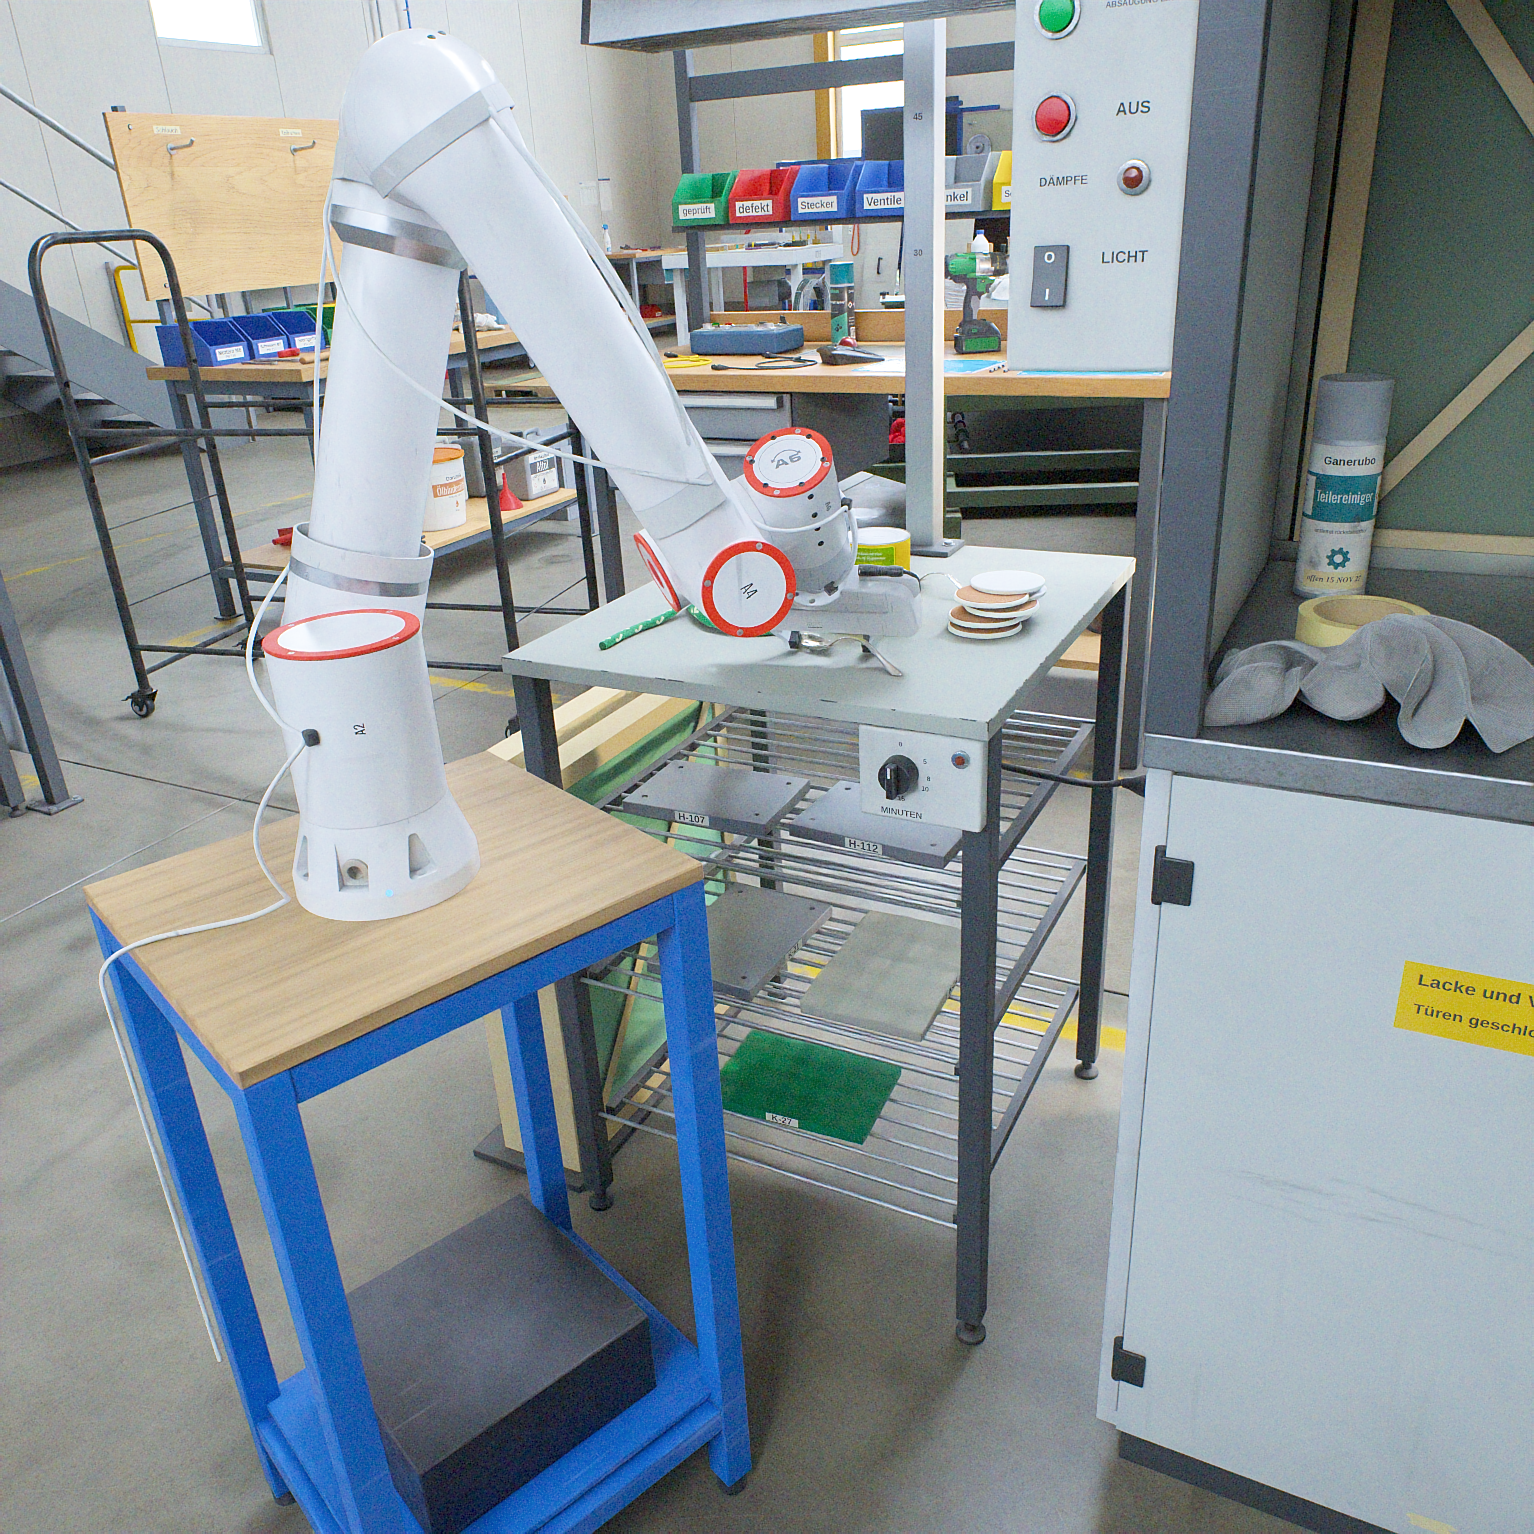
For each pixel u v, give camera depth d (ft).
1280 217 3.525
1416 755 2.955
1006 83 38.223
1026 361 3.014
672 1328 4.511
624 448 3.131
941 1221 4.803
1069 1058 6.491
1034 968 7.255
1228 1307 3.738
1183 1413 3.977
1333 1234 3.478
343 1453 3.171
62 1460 4.661
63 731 11.621
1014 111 2.820
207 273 13.902
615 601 5.177
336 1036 2.825
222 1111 6.465
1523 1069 3.058
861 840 4.599
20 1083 6.772
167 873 3.541
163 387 24.912
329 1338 3.044
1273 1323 3.685
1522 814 2.830
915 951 5.156
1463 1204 3.265
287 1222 2.875
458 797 3.903
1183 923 3.325
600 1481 3.982
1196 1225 3.677
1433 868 2.973
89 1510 4.471
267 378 12.813
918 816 4.029
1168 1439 4.048
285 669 3.047
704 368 10.186
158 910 3.349
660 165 44.308
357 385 3.287
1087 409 21.228
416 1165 6.017
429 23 34.206
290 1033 2.804
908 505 5.594
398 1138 6.201
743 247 33.250
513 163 2.821
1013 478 19.519
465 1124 6.270
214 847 3.675
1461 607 3.919
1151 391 8.404
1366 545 3.986
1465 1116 3.171
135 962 3.244
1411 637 2.995
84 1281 5.458
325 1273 2.983
